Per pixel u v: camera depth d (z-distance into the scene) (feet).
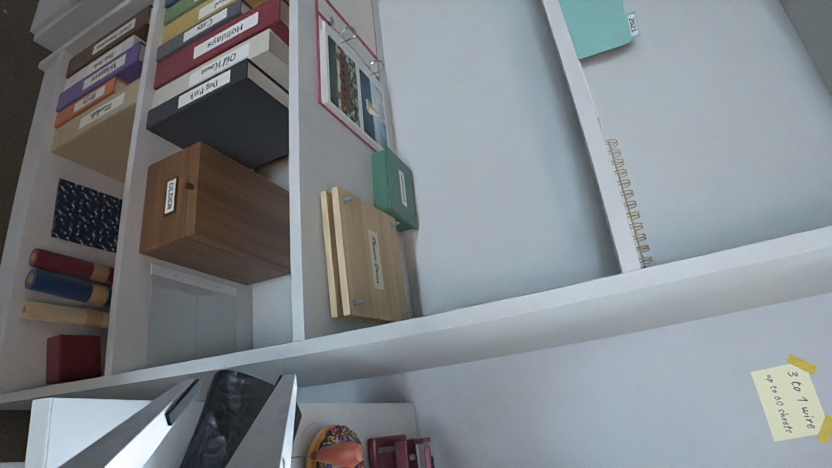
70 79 3.825
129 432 0.577
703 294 1.656
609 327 2.110
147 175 2.918
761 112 2.381
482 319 1.621
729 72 2.511
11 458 3.150
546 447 2.415
